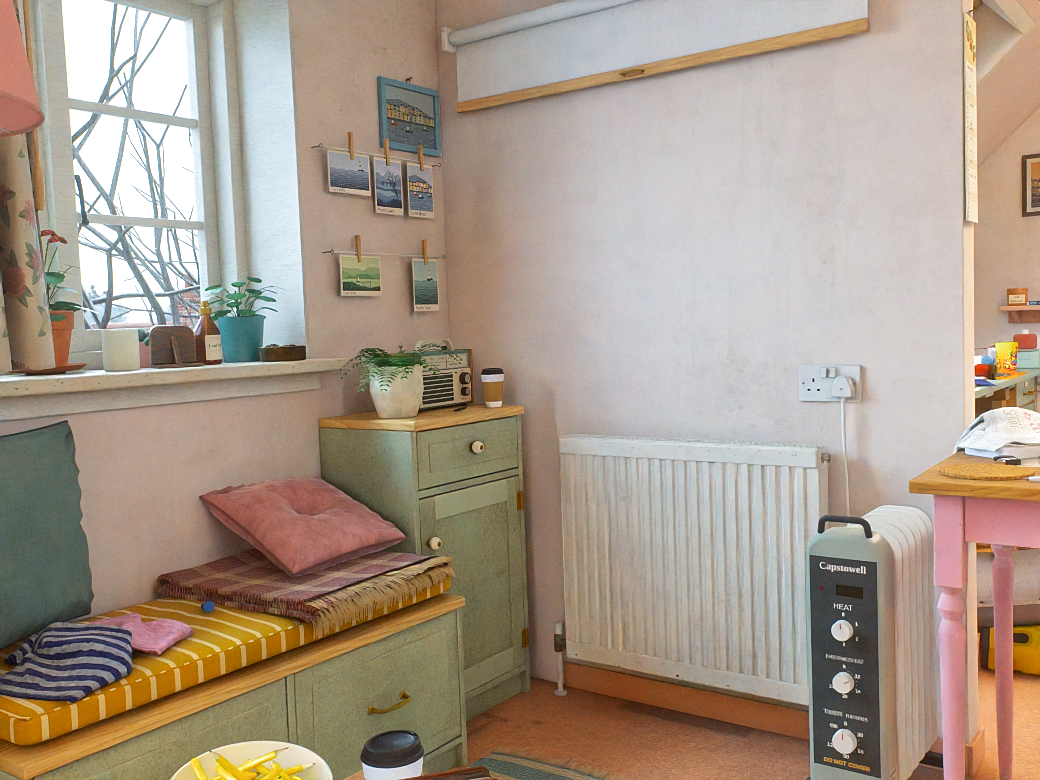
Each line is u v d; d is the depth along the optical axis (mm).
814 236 2400
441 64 3031
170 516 2299
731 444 2459
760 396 2509
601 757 2436
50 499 1940
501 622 2782
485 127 2951
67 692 1632
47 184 2308
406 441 2475
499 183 2936
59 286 2160
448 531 2594
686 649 2571
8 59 892
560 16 2702
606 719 2665
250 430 2480
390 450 2509
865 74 2304
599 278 2759
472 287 3024
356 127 2767
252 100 2675
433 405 2762
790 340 2453
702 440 2556
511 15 2868
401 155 2914
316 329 2653
